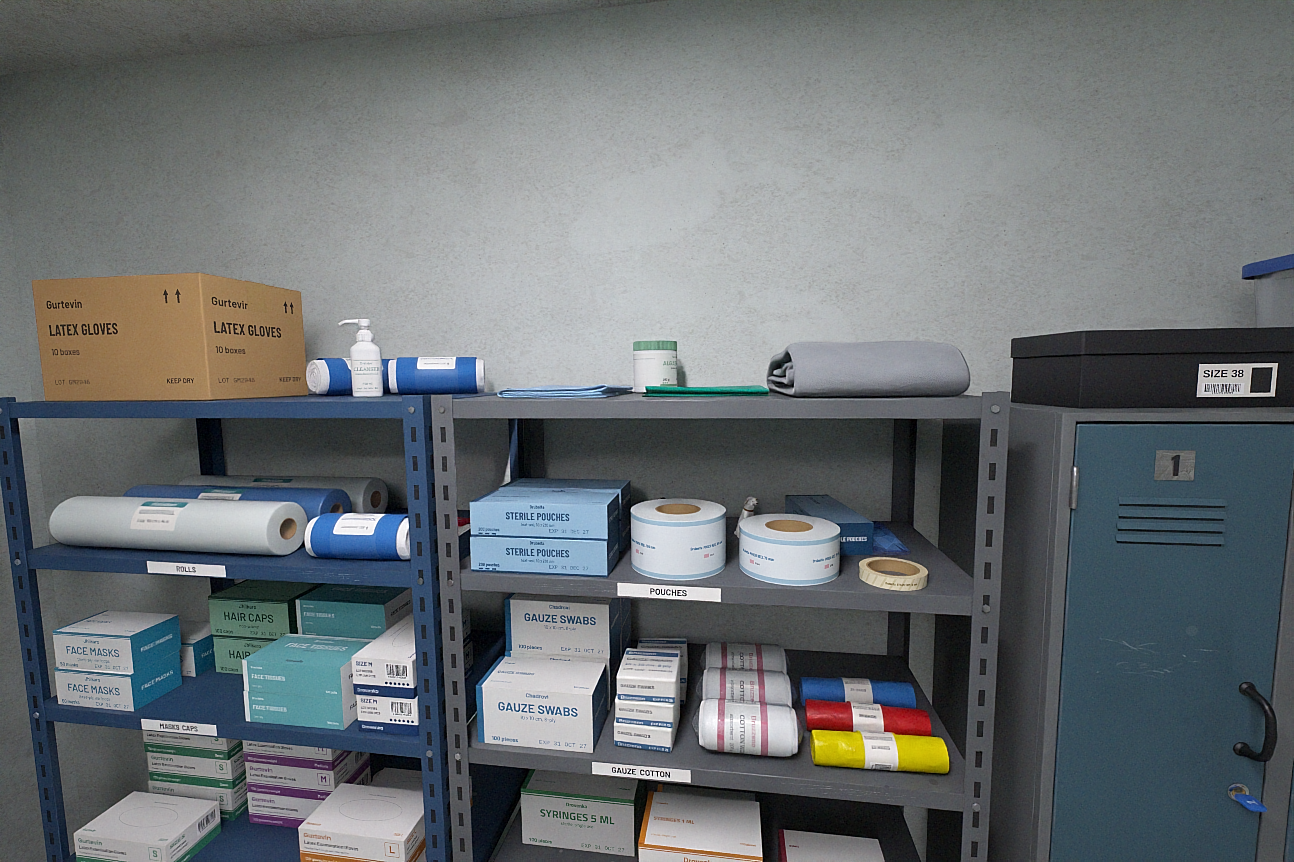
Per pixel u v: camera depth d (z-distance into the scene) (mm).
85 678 1133
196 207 1492
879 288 1255
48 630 1671
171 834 1172
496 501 972
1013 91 1179
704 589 909
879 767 920
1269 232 1134
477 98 1351
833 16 1217
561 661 1087
